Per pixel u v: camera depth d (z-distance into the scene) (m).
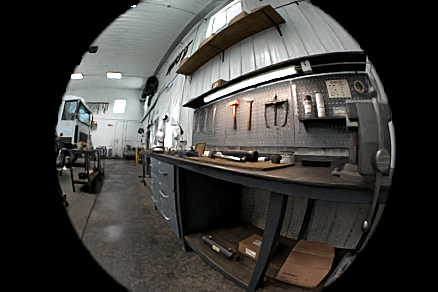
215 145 1.811
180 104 2.940
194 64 2.246
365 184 0.168
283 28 0.999
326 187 0.268
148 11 1.881
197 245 0.882
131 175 3.850
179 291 0.449
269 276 0.500
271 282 0.438
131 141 8.846
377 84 0.349
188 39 3.412
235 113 1.553
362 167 0.128
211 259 0.722
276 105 1.130
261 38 1.279
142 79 7.255
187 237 0.988
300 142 0.985
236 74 1.631
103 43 2.296
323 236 0.736
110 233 0.818
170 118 2.270
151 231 1.204
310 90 0.883
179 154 1.108
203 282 0.598
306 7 0.610
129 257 0.627
